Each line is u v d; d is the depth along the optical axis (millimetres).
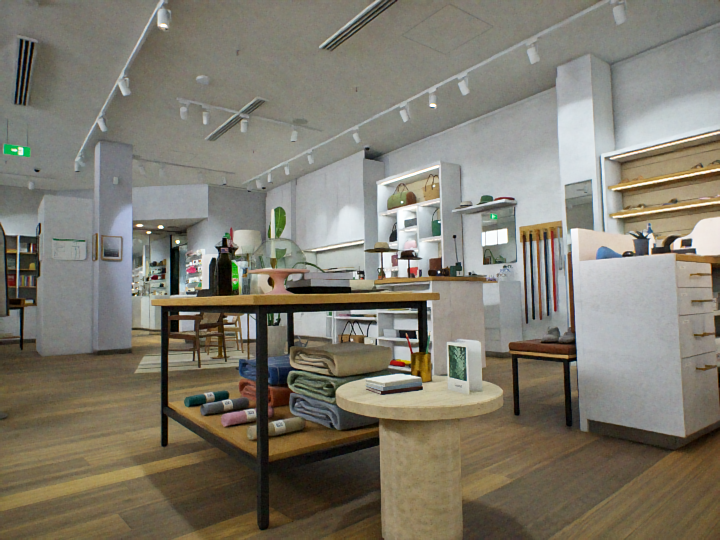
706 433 2489
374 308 1881
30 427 2913
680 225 4572
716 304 2682
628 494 1758
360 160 7901
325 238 8704
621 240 2928
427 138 7315
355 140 6773
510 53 4863
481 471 2020
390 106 6142
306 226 9249
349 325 5458
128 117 6320
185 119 5824
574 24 4366
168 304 2275
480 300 4528
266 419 1572
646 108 4850
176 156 8047
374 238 7905
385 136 7276
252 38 4484
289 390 2357
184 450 2394
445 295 4241
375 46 4673
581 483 1869
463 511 1648
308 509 1689
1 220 9674
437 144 7160
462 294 4378
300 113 6309
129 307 7252
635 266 2380
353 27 4296
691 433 2244
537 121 5833
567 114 5049
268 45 4613
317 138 7300
